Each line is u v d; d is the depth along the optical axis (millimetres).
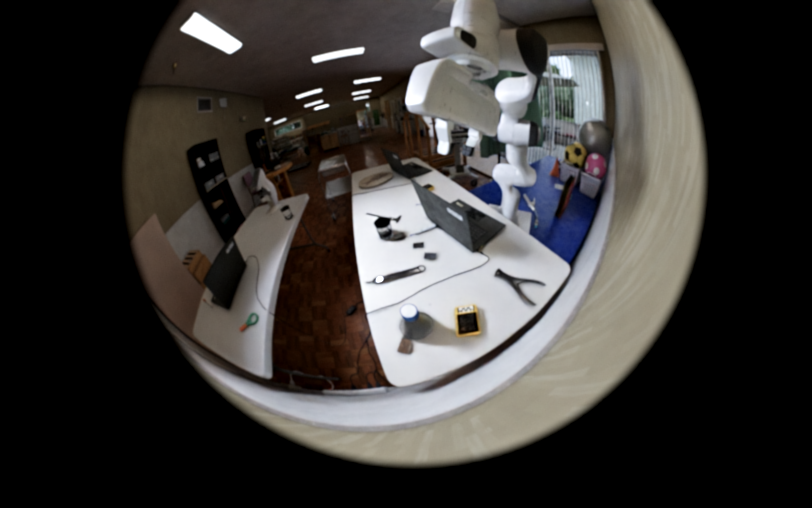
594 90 1055
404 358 238
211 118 1142
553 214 981
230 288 253
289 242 757
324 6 1025
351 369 422
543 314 272
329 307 912
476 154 3945
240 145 2286
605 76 773
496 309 344
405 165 1655
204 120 937
